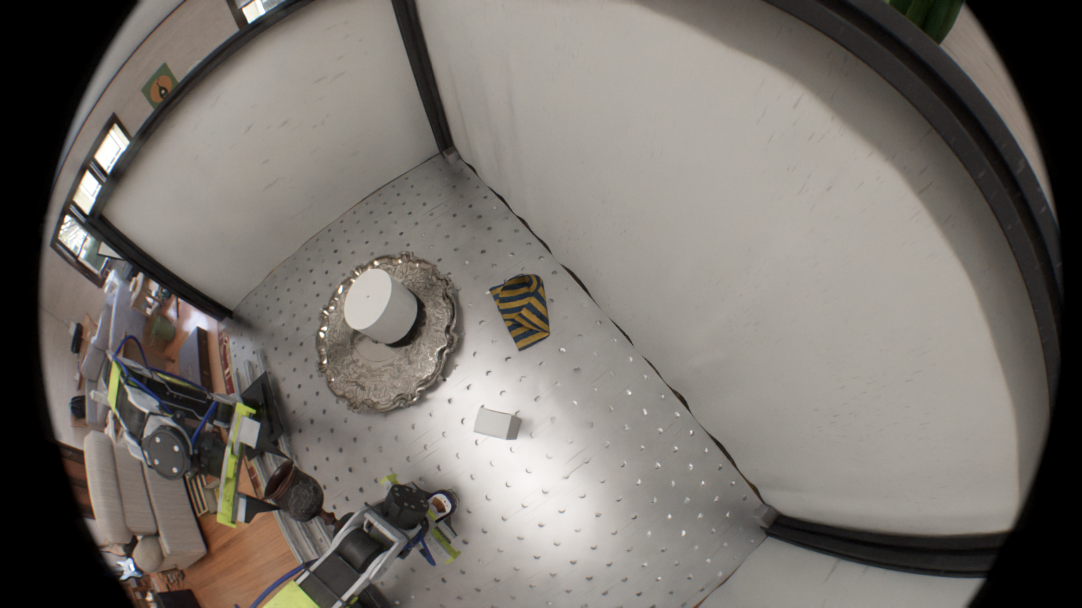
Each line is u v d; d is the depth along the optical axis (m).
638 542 0.491
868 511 0.219
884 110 0.088
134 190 0.222
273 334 0.680
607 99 0.298
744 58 0.152
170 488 0.745
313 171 0.656
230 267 0.618
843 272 0.181
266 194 0.588
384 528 0.306
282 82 0.414
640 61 0.227
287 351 0.653
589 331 0.671
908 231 0.112
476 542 0.496
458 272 0.734
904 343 0.143
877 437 0.194
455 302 0.664
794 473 0.362
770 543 0.435
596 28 0.233
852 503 0.253
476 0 0.317
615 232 0.461
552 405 0.610
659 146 0.286
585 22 0.236
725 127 0.210
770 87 0.151
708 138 0.233
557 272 0.729
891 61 0.050
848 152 0.130
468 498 0.533
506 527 0.510
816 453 0.301
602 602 0.436
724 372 0.425
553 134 0.426
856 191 0.139
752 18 0.123
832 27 0.066
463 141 0.803
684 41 0.179
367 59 0.525
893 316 0.148
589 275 0.654
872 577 0.155
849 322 0.195
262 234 0.652
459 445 0.577
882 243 0.137
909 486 0.151
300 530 0.453
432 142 0.872
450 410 0.606
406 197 0.843
